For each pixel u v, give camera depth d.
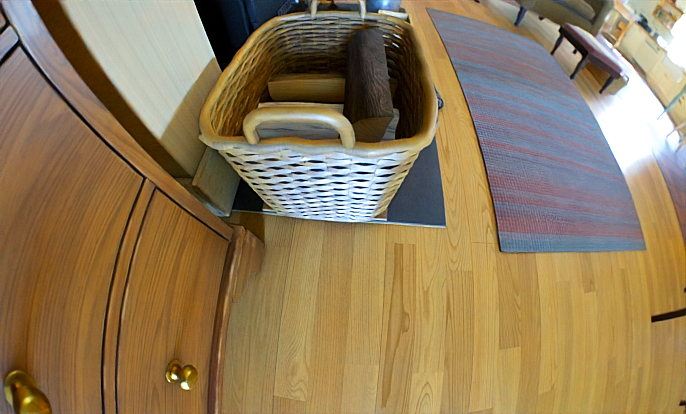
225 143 0.246
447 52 0.803
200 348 0.252
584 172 0.573
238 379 0.361
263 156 0.275
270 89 0.412
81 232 0.100
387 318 0.420
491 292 0.435
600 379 0.303
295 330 0.408
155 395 0.149
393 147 0.242
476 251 0.473
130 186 0.150
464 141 0.600
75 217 0.094
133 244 0.156
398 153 0.246
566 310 0.403
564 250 0.462
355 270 0.458
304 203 0.416
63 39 0.086
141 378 0.138
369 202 0.394
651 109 1.079
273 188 0.357
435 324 0.413
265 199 0.431
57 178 0.077
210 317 0.286
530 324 0.399
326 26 0.430
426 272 0.456
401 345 0.398
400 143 0.244
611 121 0.754
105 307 0.117
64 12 0.062
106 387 0.093
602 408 0.258
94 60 0.129
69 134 0.081
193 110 0.341
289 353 0.390
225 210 0.473
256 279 0.447
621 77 0.746
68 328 0.076
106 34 0.128
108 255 0.127
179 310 0.219
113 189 0.131
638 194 0.556
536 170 0.563
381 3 0.842
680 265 0.390
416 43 0.344
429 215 0.502
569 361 0.347
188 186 0.367
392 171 0.293
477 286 0.441
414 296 0.437
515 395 0.334
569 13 0.818
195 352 0.239
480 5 1.228
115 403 0.098
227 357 0.378
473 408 0.333
